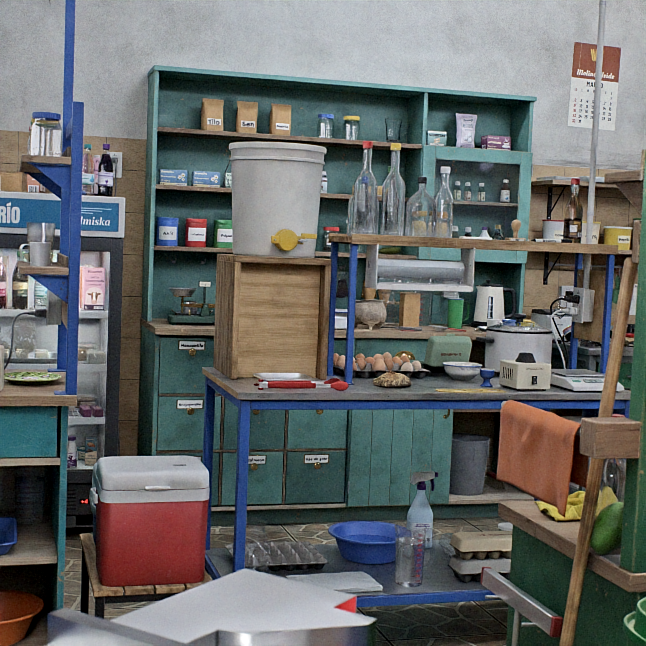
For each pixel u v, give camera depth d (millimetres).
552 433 1899
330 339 3618
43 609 3495
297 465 5001
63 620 975
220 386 3401
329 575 3466
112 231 4587
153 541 3131
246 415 3164
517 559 2222
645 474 1787
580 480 1871
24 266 2970
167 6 5206
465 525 5158
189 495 3145
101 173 4818
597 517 1906
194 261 5309
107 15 5135
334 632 1067
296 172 3419
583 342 5278
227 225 5179
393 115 5521
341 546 3672
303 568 3544
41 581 3596
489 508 5333
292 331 3515
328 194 5242
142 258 5271
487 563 3491
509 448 2063
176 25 5225
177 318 4913
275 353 3506
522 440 2009
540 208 5818
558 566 2059
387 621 3801
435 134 5449
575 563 1909
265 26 5341
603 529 1880
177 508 3140
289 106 5261
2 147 5056
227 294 3501
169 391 4814
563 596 2038
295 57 5394
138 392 5319
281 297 3496
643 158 1784
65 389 3048
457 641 3636
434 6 5567
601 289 3685
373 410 5059
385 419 5079
